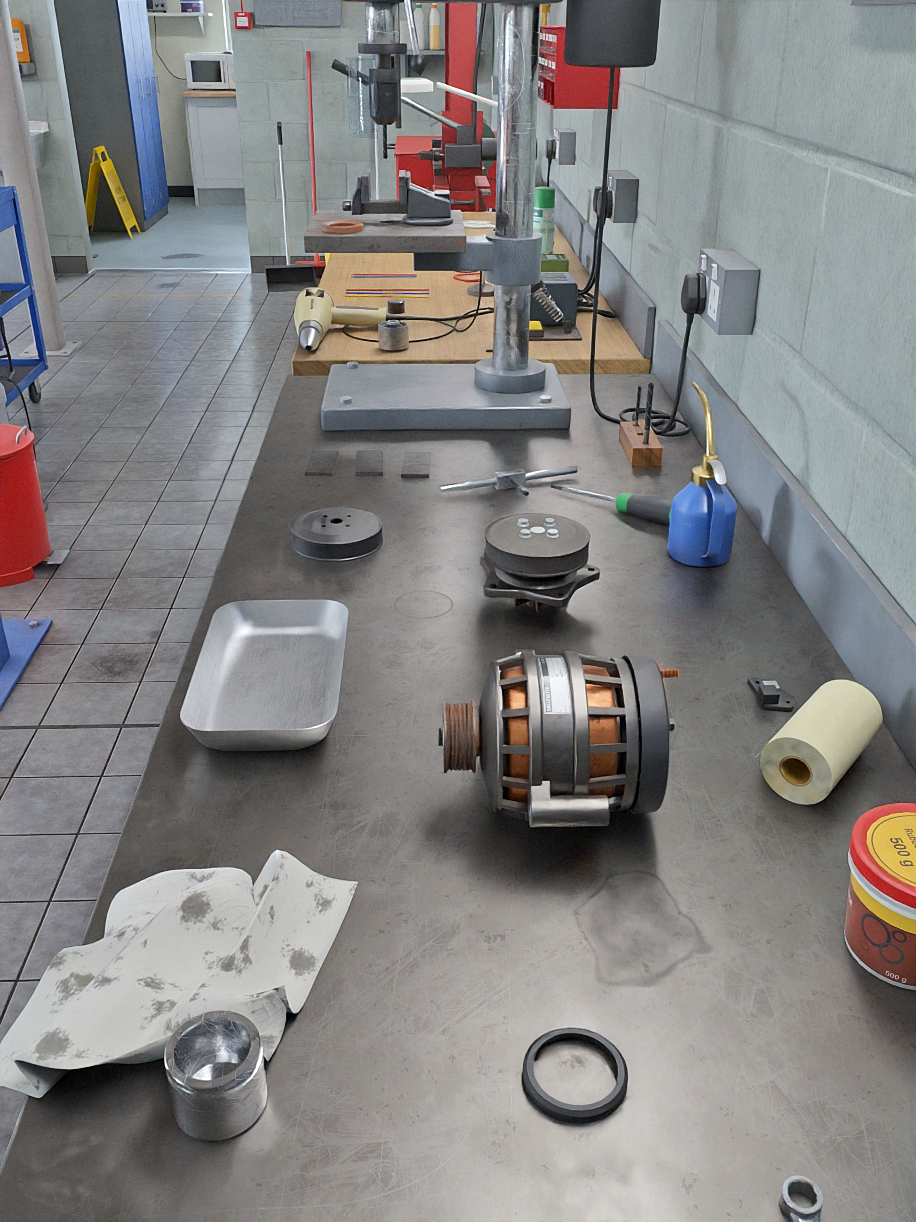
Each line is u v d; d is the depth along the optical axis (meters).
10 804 2.331
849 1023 0.724
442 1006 0.735
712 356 1.682
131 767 2.447
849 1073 0.690
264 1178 0.626
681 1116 0.662
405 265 2.895
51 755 2.485
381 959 0.771
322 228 1.629
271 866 0.822
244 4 6.363
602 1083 0.683
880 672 1.036
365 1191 0.619
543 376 1.812
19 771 2.432
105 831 2.256
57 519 3.639
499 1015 0.728
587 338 2.253
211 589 1.264
